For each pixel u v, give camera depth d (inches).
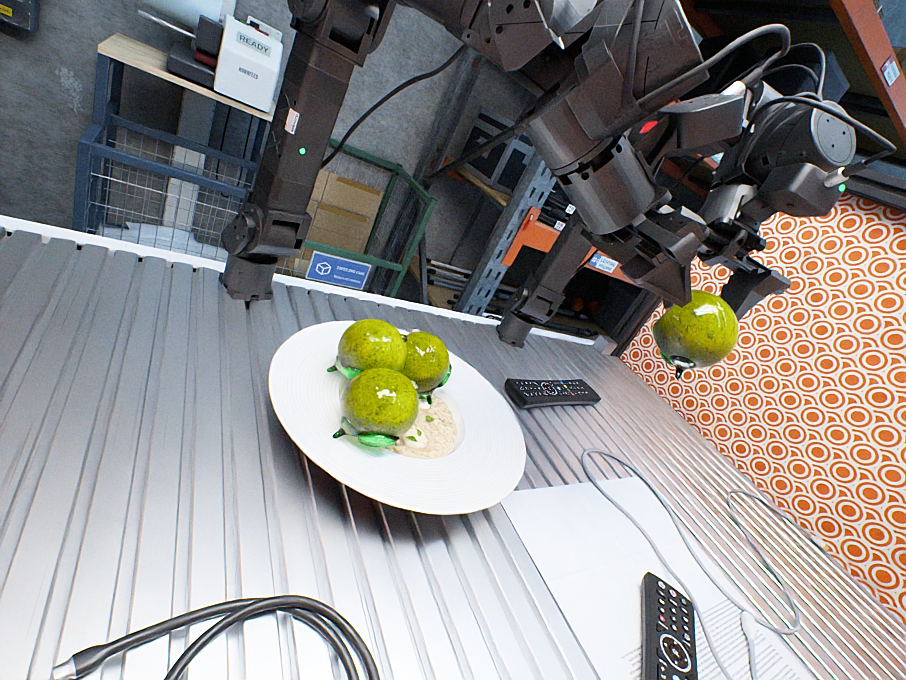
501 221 59.23
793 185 14.33
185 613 10.83
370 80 72.59
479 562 16.35
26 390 13.95
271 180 20.02
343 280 70.89
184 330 19.46
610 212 12.96
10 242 19.09
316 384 18.33
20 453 12.36
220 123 67.60
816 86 17.30
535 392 28.01
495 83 81.35
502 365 31.17
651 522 23.48
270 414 17.70
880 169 126.80
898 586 27.07
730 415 36.04
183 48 53.76
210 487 14.05
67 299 17.87
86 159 43.64
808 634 21.91
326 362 19.84
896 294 28.96
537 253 110.85
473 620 14.35
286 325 23.29
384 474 15.83
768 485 33.25
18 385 14.46
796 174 14.35
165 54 55.84
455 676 12.69
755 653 18.91
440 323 32.29
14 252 18.70
